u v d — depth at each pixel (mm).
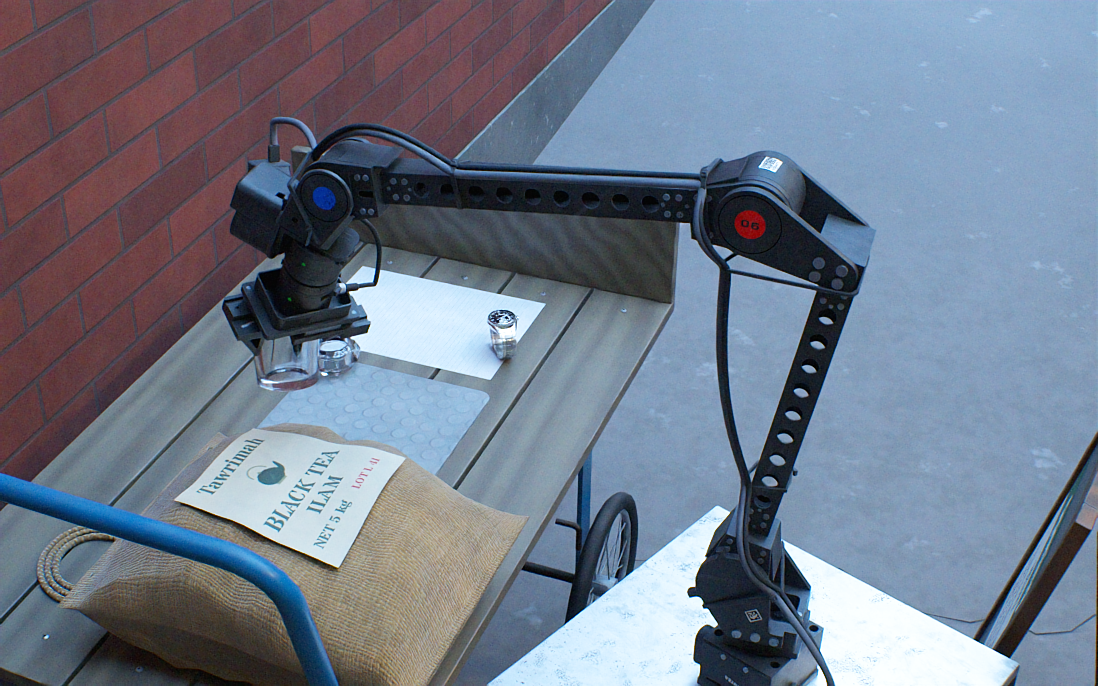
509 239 2237
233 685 1542
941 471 2776
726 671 1504
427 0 2928
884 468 2786
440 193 1355
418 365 2051
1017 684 2344
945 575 2556
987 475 2765
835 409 2929
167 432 1913
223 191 2345
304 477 1537
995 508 2691
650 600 1654
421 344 2095
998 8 4397
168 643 1506
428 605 1466
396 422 1932
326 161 1361
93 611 1506
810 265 1241
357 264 2280
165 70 2116
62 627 1606
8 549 1712
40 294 1944
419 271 2264
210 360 2054
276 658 1443
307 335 1507
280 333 1476
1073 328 3133
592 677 1553
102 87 1980
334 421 1932
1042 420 2892
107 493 1805
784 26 4303
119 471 1842
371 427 1922
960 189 3587
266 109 2419
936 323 3154
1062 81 4030
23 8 1784
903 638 1604
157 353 2256
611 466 2800
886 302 3217
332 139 1400
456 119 3199
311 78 2543
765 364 3049
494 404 1976
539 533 1773
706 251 1247
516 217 2212
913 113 3888
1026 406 2928
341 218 1373
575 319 2155
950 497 2717
